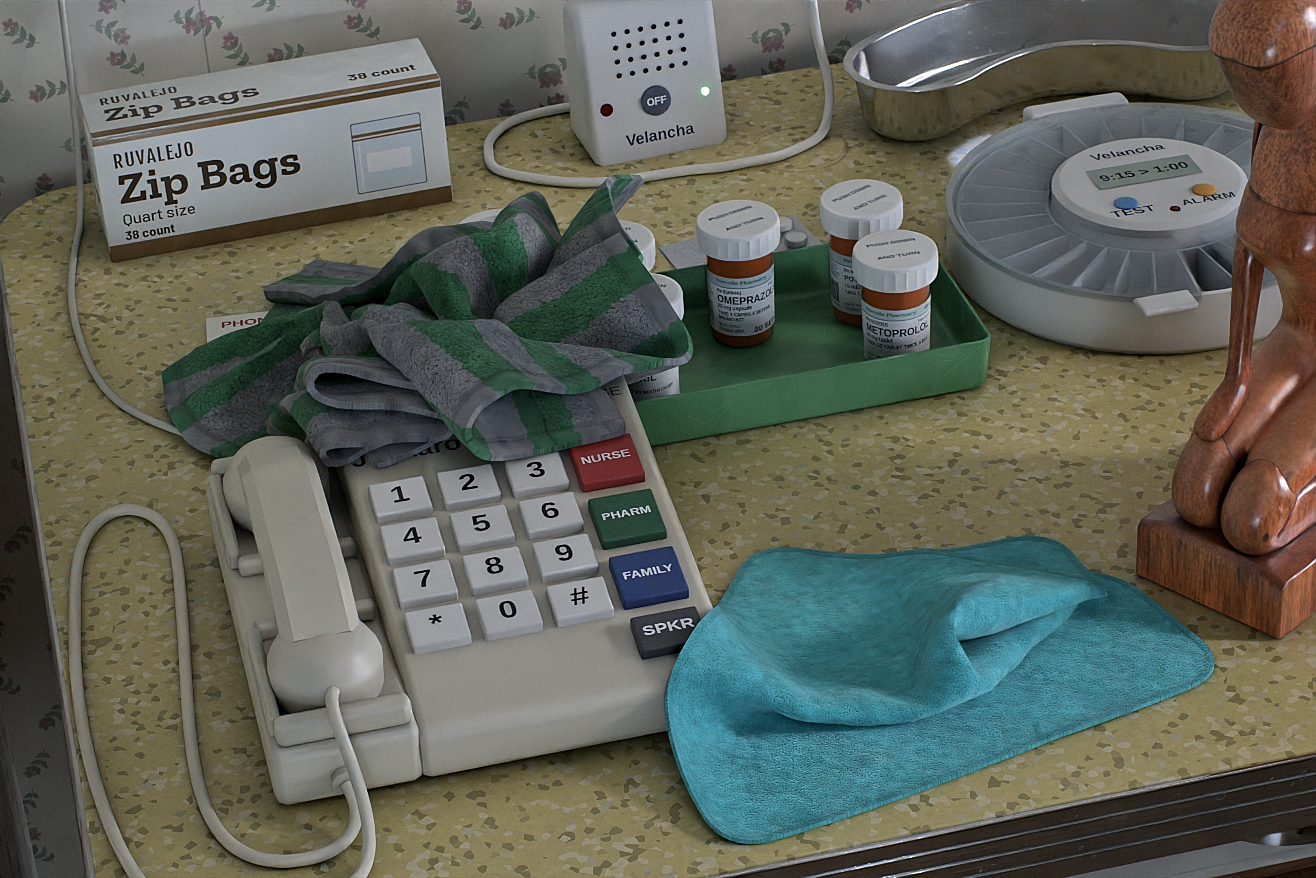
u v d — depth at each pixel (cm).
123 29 185.2
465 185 183.9
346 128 178.0
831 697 138.3
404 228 179.8
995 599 140.7
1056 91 188.3
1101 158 172.2
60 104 186.6
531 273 162.1
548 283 157.9
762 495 154.6
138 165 175.6
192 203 177.7
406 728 135.0
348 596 137.0
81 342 170.2
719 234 162.1
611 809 134.8
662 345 156.3
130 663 145.8
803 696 137.8
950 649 138.2
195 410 161.4
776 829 132.7
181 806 136.7
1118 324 162.7
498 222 163.3
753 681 137.2
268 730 134.7
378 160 179.6
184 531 154.8
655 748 138.2
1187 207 167.0
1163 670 140.4
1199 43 191.4
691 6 183.5
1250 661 141.1
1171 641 142.2
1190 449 142.8
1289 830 137.3
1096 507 152.1
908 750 136.7
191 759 138.5
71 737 141.4
